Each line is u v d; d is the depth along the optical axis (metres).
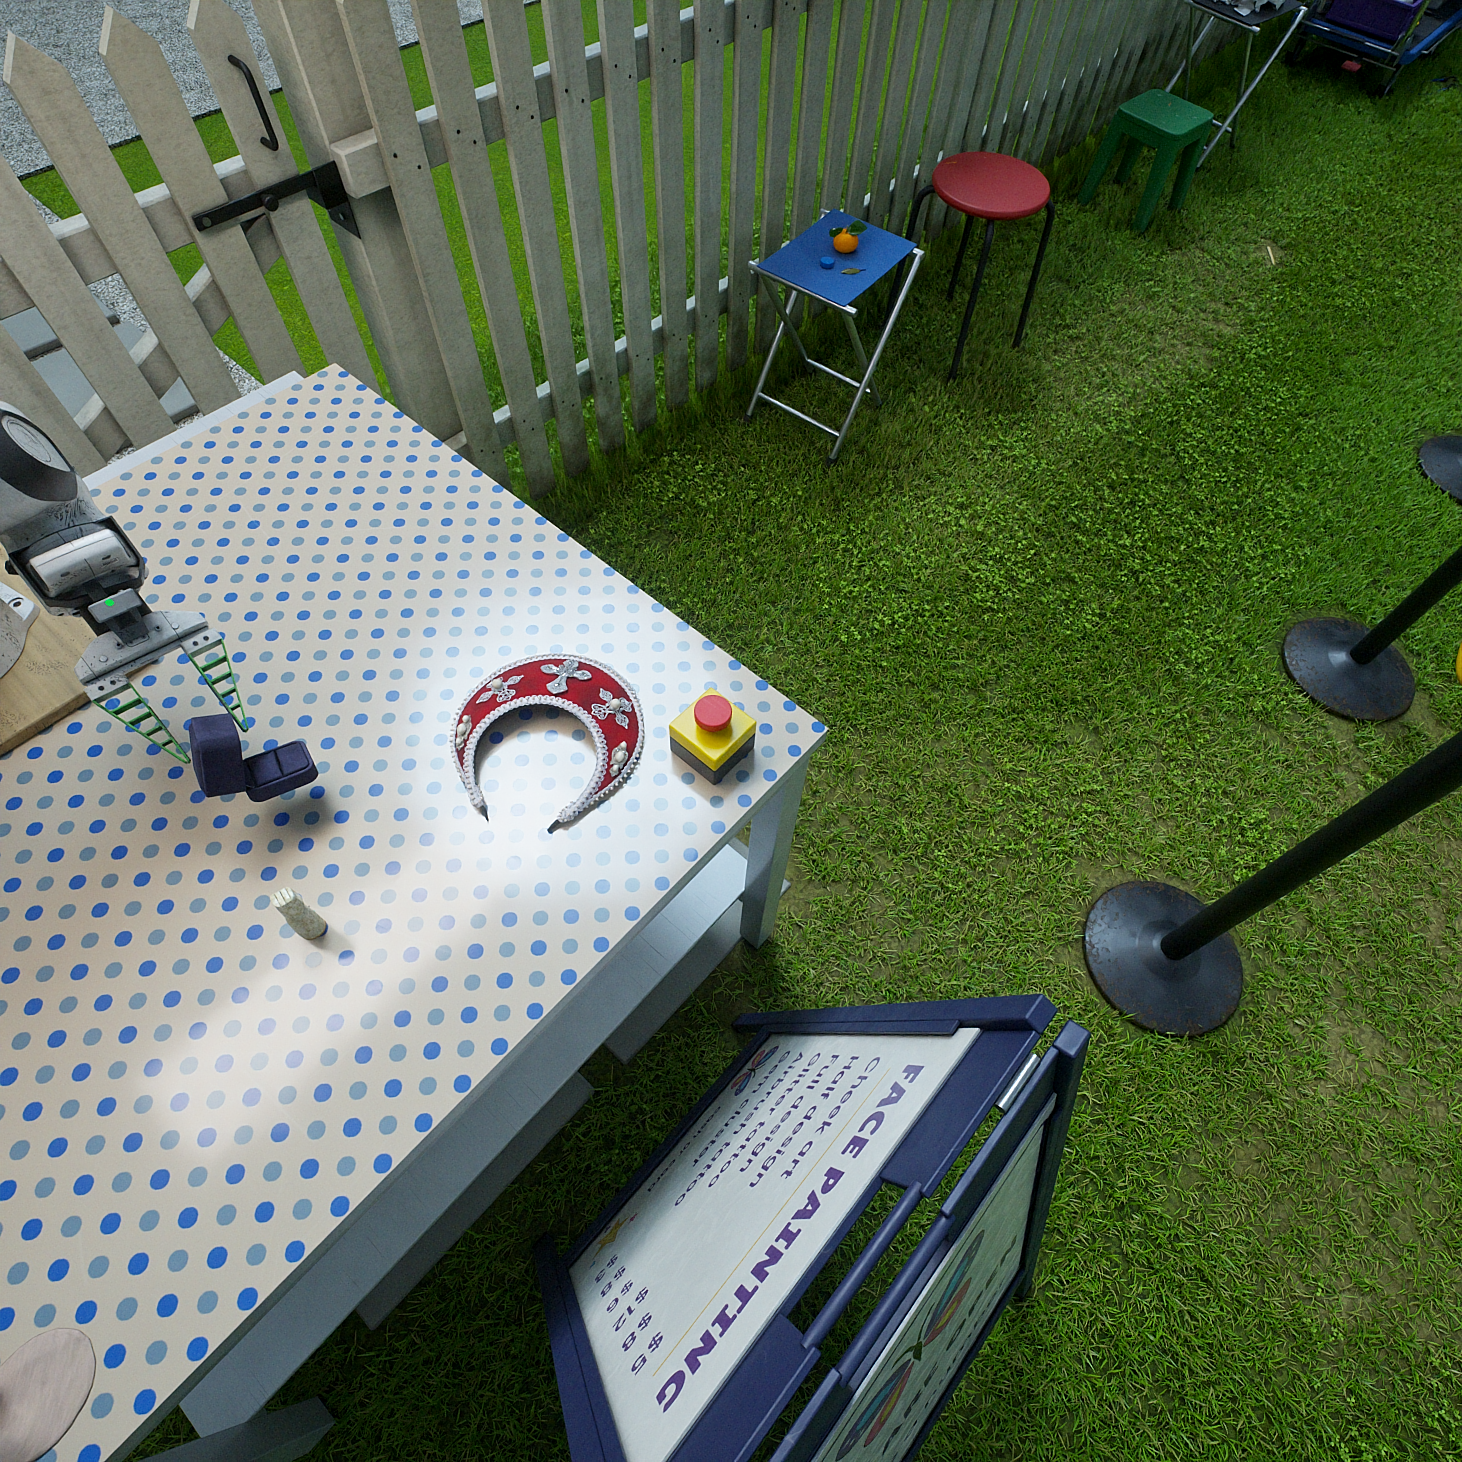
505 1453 1.197
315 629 1.013
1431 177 3.283
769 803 1.091
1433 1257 1.383
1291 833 1.773
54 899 0.830
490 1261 1.297
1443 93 3.644
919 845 1.714
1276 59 3.763
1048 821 1.747
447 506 1.127
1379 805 1.066
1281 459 2.384
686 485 2.171
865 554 2.113
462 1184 1.160
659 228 1.874
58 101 1.068
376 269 1.498
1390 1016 1.581
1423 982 1.622
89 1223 0.695
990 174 2.221
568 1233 1.335
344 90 1.295
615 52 1.533
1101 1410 1.252
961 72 2.372
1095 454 2.353
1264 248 2.954
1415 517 2.290
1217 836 1.758
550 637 1.025
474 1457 1.180
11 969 0.794
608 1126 1.399
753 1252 0.727
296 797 0.900
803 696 1.888
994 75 2.478
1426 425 2.496
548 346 1.822
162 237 1.251
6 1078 0.747
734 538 2.093
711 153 1.844
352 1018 0.788
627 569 2.051
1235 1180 1.421
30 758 0.907
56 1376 0.642
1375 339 2.707
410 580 1.059
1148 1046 1.517
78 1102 0.740
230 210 1.273
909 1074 0.773
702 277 2.056
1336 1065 1.533
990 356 2.534
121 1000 0.785
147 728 0.933
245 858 0.862
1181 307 2.724
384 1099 0.754
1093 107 3.071
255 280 1.363
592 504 2.129
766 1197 0.799
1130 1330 1.298
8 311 1.168
